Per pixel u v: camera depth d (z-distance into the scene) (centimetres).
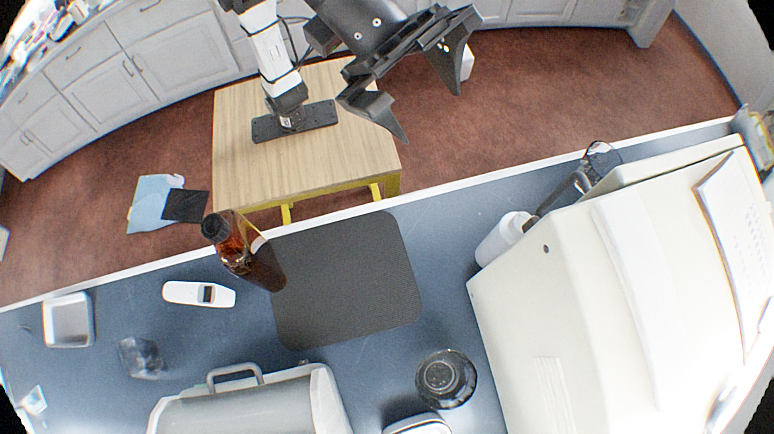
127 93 146.6
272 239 57.6
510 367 39.9
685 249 23.4
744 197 24.8
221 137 74.4
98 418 43.4
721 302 21.3
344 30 24.4
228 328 52.4
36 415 38.1
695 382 18.8
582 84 182.3
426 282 55.4
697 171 26.5
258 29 46.1
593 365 21.2
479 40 193.0
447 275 55.8
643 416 18.5
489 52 189.1
